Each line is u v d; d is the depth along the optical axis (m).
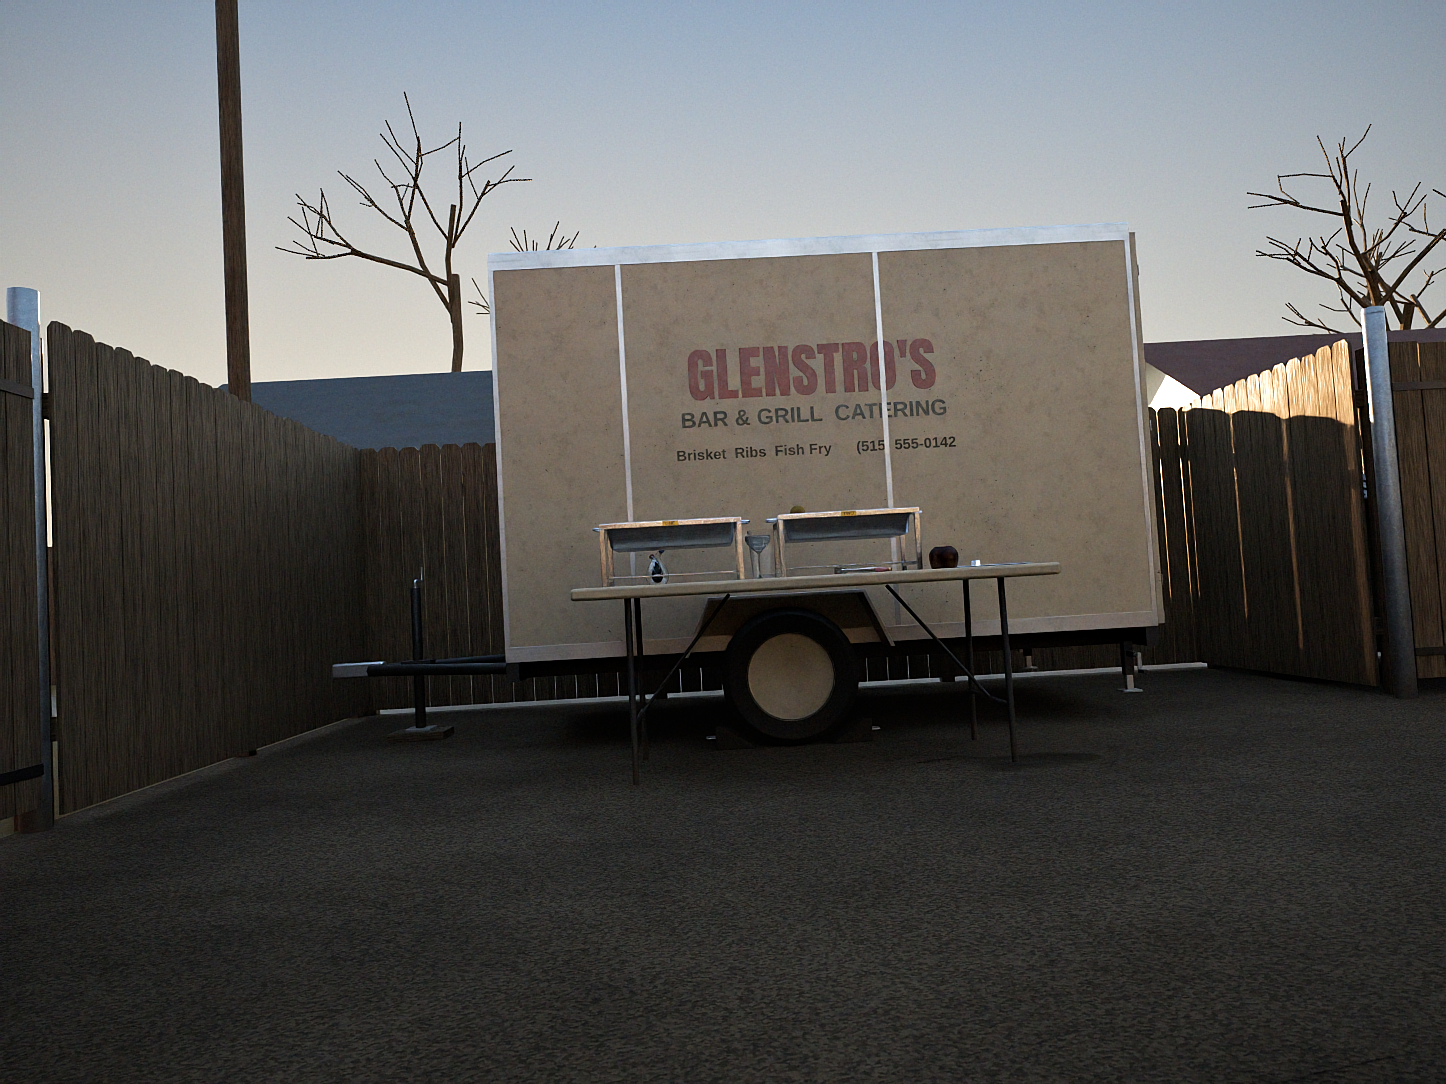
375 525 7.275
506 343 4.991
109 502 4.185
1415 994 1.674
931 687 7.040
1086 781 3.547
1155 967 1.850
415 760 4.951
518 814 3.528
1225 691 5.882
